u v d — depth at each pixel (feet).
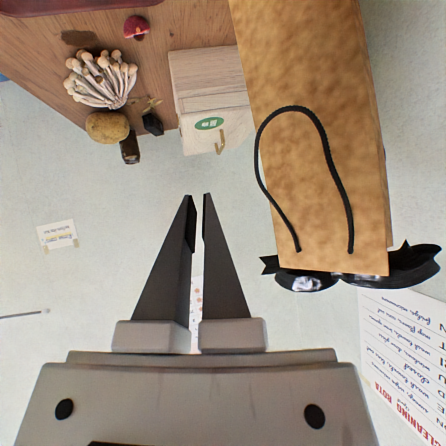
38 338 2.241
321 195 0.584
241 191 2.340
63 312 2.246
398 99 0.826
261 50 0.600
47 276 2.187
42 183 2.085
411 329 0.981
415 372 0.989
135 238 2.260
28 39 0.755
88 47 0.871
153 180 2.220
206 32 0.937
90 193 2.156
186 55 1.023
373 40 0.860
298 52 0.528
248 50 0.631
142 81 1.212
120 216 2.218
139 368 0.222
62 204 2.132
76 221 2.167
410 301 0.964
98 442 0.180
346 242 0.561
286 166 0.642
